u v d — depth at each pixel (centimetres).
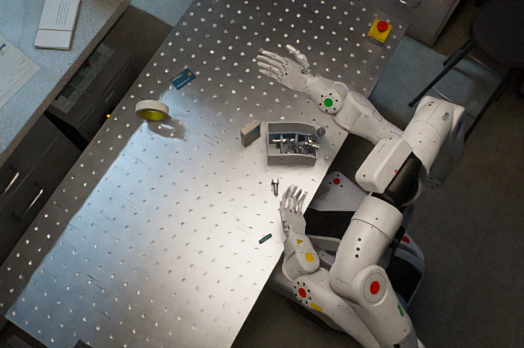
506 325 222.2
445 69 221.0
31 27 157.7
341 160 245.6
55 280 157.8
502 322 222.6
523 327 222.0
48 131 164.4
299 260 135.6
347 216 165.7
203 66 180.6
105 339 151.4
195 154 170.1
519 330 221.6
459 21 271.0
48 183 180.6
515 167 245.4
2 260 178.2
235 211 164.0
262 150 170.8
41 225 162.0
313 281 135.0
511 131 251.3
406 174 106.8
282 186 166.8
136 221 162.7
